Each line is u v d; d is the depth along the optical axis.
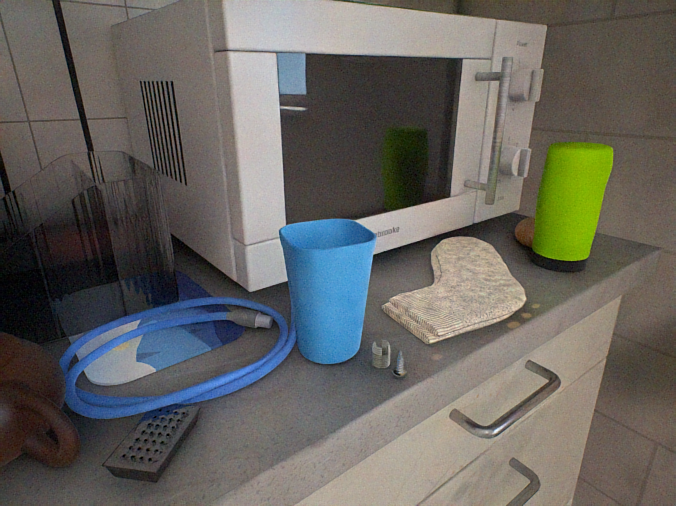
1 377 0.241
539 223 0.500
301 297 0.313
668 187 0.808
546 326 0.422
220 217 0.437
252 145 0.381
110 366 0.336
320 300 0.308
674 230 0.815
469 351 0.356
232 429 0.278
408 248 0.573
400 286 0.468
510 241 0.596
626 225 0.875
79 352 0.353
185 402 0.297
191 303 0.418
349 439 0.284
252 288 0.423
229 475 0.246
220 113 0.382
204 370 0.334
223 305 0.424
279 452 0.260
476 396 0.440
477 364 0.360
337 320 0.318
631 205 0.860
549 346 0.516
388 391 0.310
